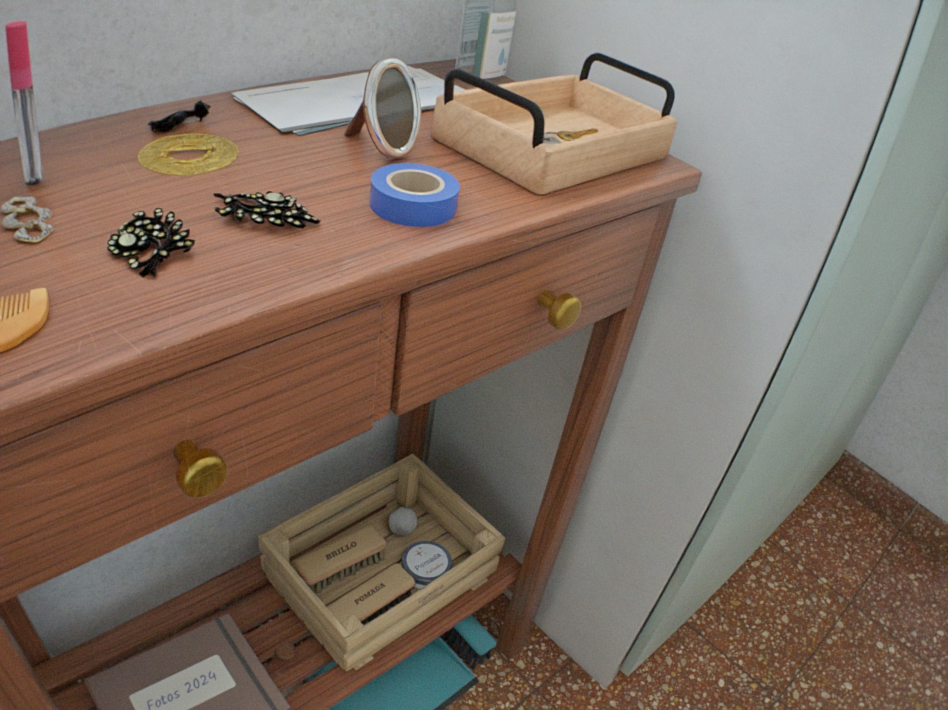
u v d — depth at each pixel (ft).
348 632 2.831
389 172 1.704
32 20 1.686
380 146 1.855
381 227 1.620
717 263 2.431
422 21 2.628
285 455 1.619
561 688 3.732
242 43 2.192
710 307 2.513
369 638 2.915
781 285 2.276
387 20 2.521
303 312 1.389
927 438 4.616
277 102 2.123
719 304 2.481
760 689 3.831
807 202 2.110
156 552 3.173
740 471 2.652
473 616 4.024
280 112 2.061
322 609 2.889
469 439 3.888
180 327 1.248
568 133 2.183
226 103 2.102
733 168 2.261
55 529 1.254
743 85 2.128
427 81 2.454
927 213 2.754
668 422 2.833
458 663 3.757
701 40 2.174
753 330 2.412
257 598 3.199
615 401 3.009
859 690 3.854
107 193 1.586
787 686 3.856
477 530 3.428
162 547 3.184
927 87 1.829
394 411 1.842
